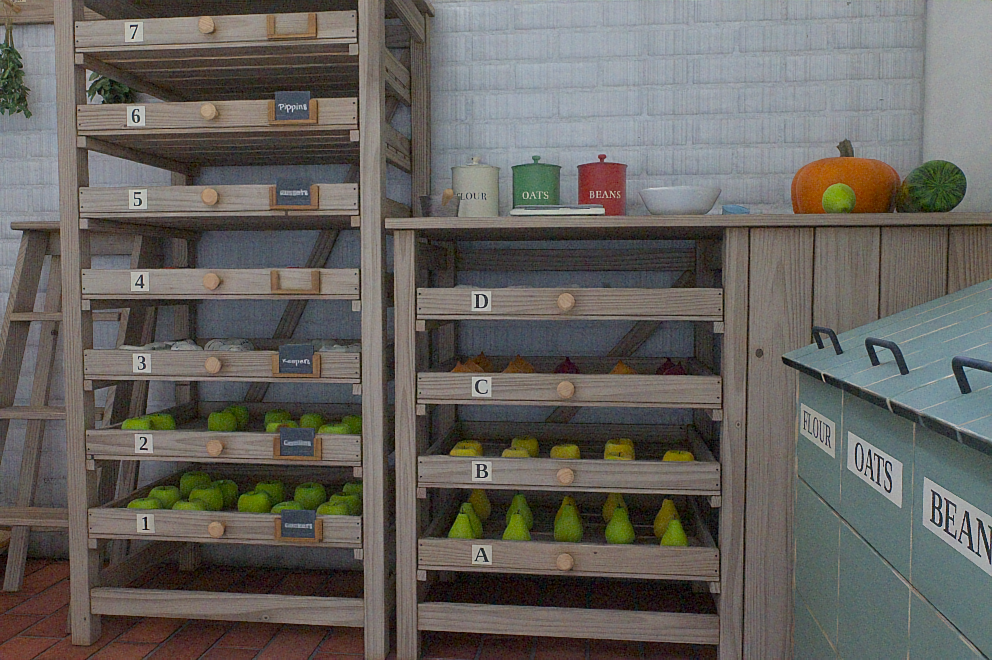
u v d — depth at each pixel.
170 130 1.735
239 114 1.714
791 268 1.607
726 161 2.112
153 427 1.859
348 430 1.799
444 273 2.160
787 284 1.609
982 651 0.722
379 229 1.693
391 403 2.249
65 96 1.757
